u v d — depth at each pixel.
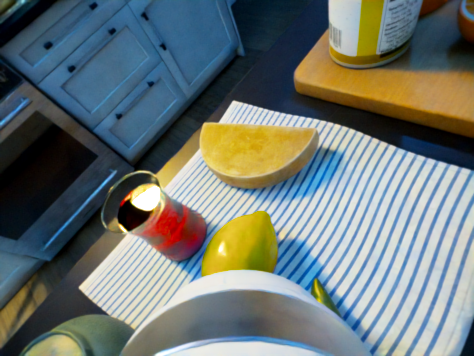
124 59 1.339
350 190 0.241
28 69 1.078
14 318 1.484
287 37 0.381
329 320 0.059
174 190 0.311
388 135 0.255
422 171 0.227
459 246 0.193
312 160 0.269
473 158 0.219
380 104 0.256
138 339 0.057
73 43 1.147
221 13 1.624
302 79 0.299
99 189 1.483
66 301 0.289
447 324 0.175
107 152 1.465
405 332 0.180
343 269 0.212
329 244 0.224
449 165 0.222
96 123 1.378
